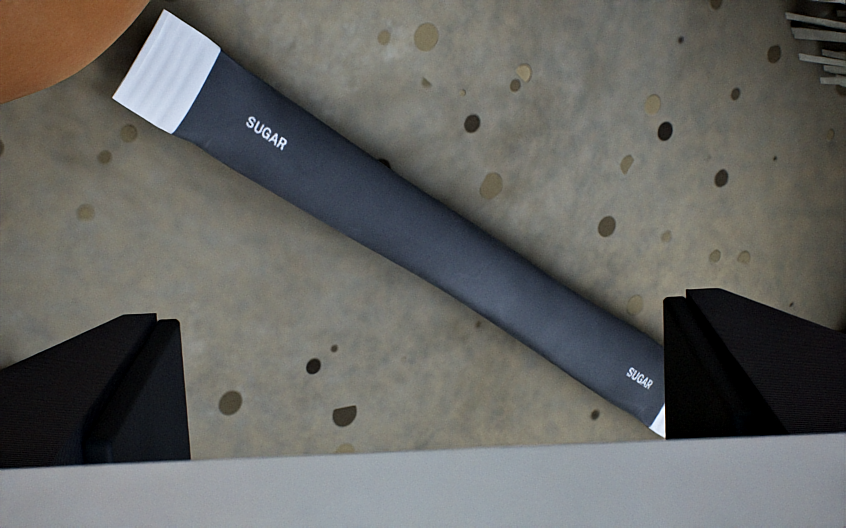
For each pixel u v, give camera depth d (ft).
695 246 0.812
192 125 0.629
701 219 0.809
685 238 0.807
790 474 0.190
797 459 0.195
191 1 0.635
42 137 0.618
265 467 0.201
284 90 0.667
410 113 0.702
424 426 0.752
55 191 0.626
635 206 0.784
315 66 0.672
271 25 0.656
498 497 0.187
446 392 0.754
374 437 0.738
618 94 0.760
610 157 0.767
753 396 0.368
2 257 0.622
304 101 0.673
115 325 0.452
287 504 0.188
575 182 0.760
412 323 0.733
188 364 0.678
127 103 0.613
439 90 0.707
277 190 0.658
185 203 0.657
